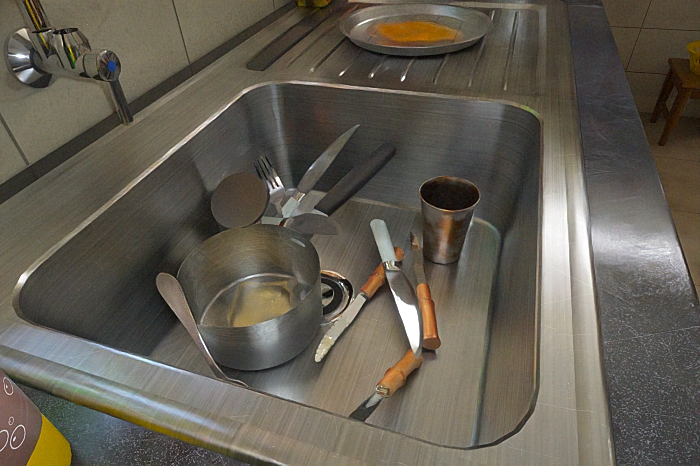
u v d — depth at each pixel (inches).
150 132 20.33
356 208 26.61
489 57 26.34
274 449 9.24
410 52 26.50
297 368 18.55
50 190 17.05
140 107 22.65
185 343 19.73
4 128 17.58
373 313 20.57
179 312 16.49
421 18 32.44
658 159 77.12
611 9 81.11
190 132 20.18
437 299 21.04
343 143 24.34
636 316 11.61
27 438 7.97
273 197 24.84
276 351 17.90
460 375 18.00
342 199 21.31
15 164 18.24
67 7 19.16
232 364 18.26
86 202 16.35
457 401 17.16
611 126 19.20
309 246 20.03
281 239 21.16
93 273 16.03
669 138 82.24
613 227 14.27
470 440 16.02
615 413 9.69
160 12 24.21
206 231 21.95
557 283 12.45
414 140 23.92
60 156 19.19
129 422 9.98
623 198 15.38
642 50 83.54
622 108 20.42
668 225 14.23
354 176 22.13
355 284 21.98
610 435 9.22
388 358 18.73
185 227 20.43
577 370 10.38
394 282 20.71
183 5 25.79
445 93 22.20
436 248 22.12
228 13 29.95
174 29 25.44
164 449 9.50
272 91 24.61
